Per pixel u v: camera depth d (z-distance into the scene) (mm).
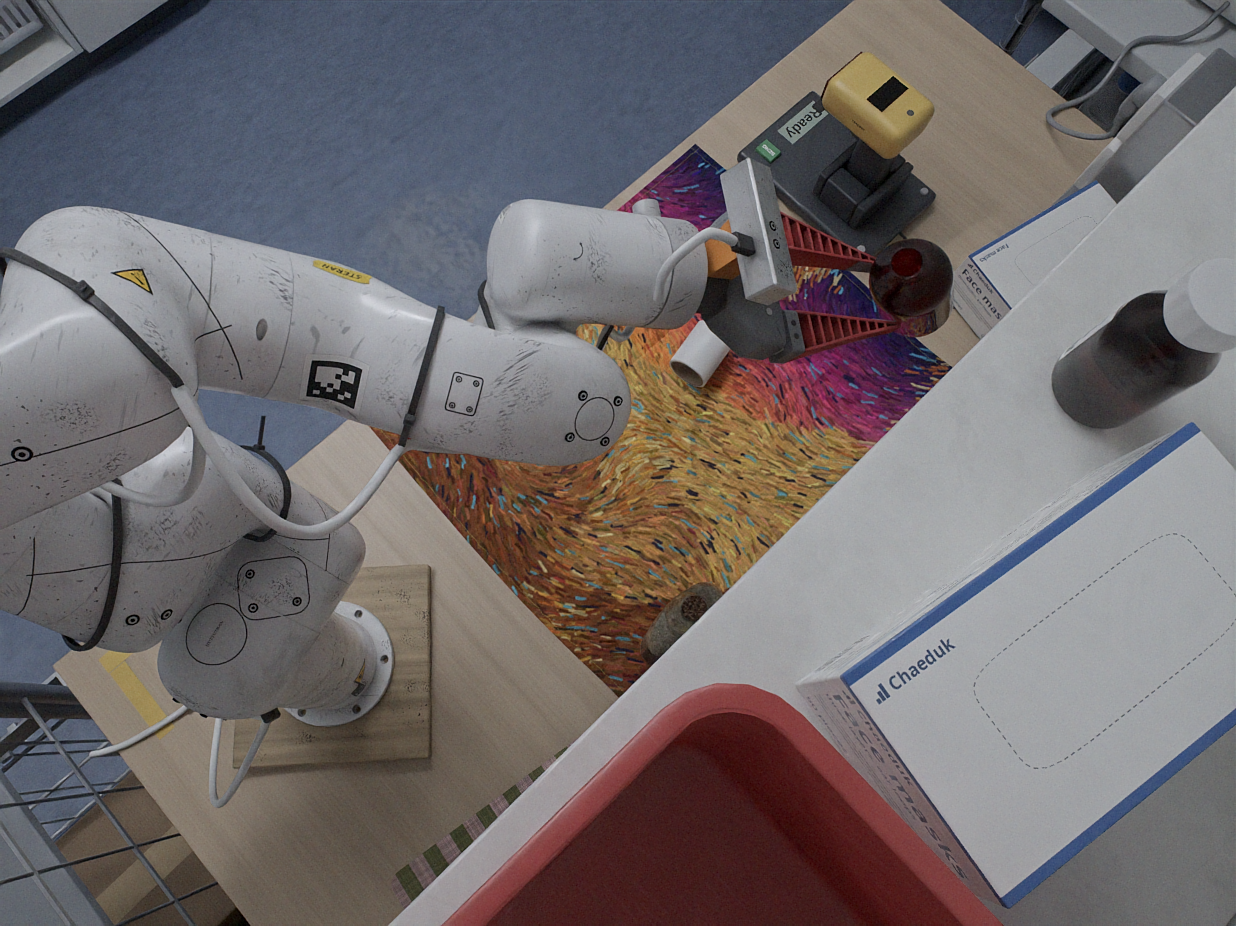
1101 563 364
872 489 457
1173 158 516
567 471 1016
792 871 403
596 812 272
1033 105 1166
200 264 456
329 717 912
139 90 2163
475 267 2042
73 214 439
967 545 450
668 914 397
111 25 2053
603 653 960
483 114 2158
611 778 274
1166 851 410
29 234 434
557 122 2154
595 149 2135
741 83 2194
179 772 921
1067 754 343
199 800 913
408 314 499
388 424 514
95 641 565
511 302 563
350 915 885
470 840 905
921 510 454
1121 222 503
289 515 634
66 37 2019
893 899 319
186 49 2199
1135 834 412
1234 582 363
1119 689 350
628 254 571
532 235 542
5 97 2019
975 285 1023
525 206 553
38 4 1936
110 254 421
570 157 2127
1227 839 412
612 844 405
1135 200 507
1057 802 338
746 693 282
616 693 948
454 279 2030
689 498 1009
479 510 1002
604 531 997
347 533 680
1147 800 417
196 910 1313
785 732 279
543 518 1001
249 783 919
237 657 636
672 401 1042
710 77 2197
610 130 2150
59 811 1704
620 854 404
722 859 404
